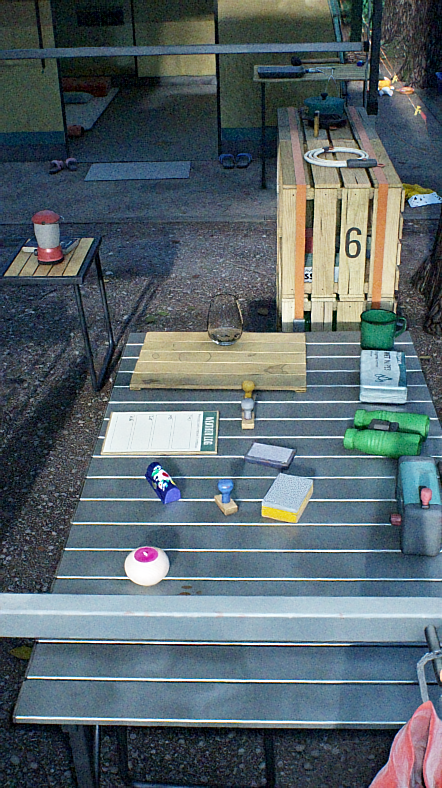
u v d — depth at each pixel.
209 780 1.902
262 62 6.076
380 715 1.161
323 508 1.558
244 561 1.439
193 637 0.655
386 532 1.494
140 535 1.505
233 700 1.190
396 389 1.844
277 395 1.912
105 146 6.807
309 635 0.649
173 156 6.483
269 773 1.814
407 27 10.222
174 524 1.533
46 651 1.276
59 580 1.410
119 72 8.917
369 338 2.056
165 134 7.099
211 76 8.900
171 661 1.254
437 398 3.314
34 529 2.688
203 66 8.846
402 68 8.880
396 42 10.229
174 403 1.894
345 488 1.608
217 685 1.213
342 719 1.157
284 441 1.751
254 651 1.267
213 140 6.879
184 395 1.923
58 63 6.126
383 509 1.550
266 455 1.684
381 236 2.408
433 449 1.712
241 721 1.160
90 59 8.866
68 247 3.347
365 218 2.386
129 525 1.530
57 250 3.235
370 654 1.255
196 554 1.458
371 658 1.249
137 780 1.880
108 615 0.647
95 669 1.244
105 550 1.477
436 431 1.768
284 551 1.463
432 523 1.396
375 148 2.667
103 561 1.448
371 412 1.755
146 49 3.227
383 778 0.661
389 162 2.525
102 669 1.244
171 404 1.890
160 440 1.755
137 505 1.580
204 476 1.654
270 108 6.232
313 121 2.910
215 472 1.664
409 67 8.807
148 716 1.170
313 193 2.366
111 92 8.617
